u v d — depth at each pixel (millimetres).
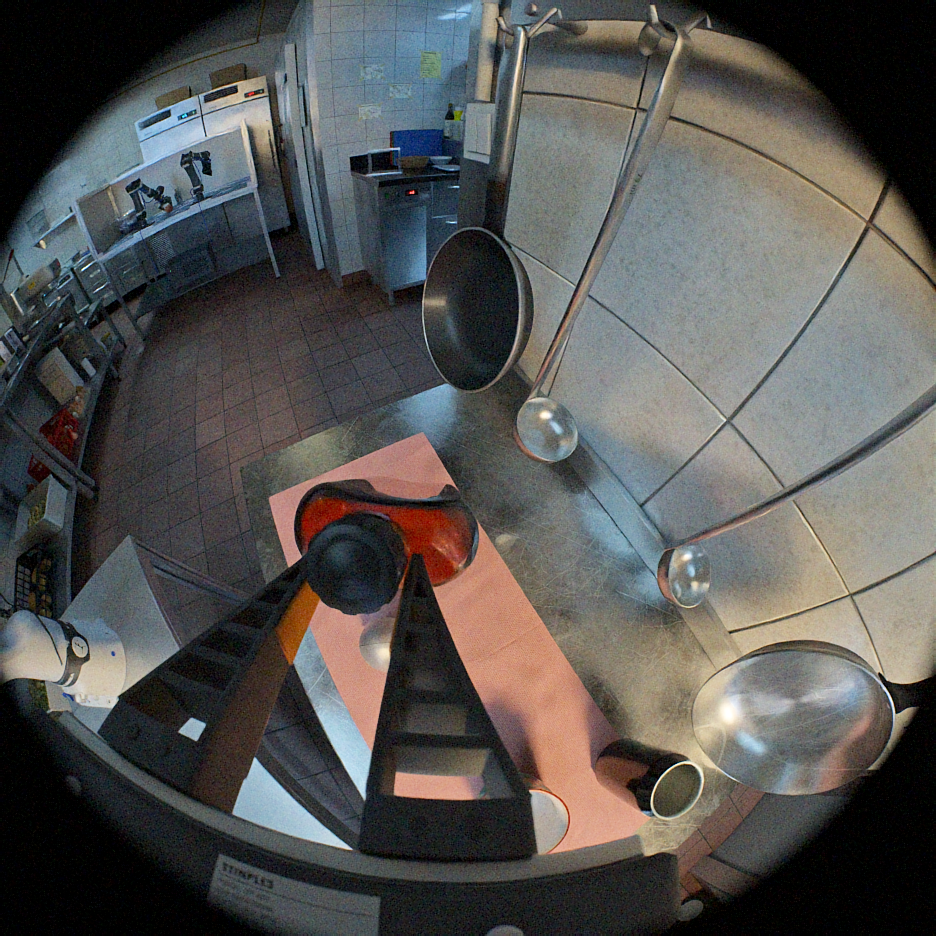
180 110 1205
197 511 1280
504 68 136
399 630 85
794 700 142
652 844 185
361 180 1546
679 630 341
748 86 72
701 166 148
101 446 1411
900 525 103
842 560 156
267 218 2744
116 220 1272
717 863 428
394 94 1277
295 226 3290
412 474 441
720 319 206
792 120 67
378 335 1999
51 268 877
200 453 1450
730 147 119
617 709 292
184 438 1494
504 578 374
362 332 2013
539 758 263
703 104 110
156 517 1231
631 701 296
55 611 667
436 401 515
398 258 1853
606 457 409
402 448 463
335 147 1437
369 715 280
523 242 365
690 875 465
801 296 137
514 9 107
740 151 115
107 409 1579
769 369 185
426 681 77
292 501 407
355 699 288
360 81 1114
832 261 104
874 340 98
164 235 2178
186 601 1053
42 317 904
